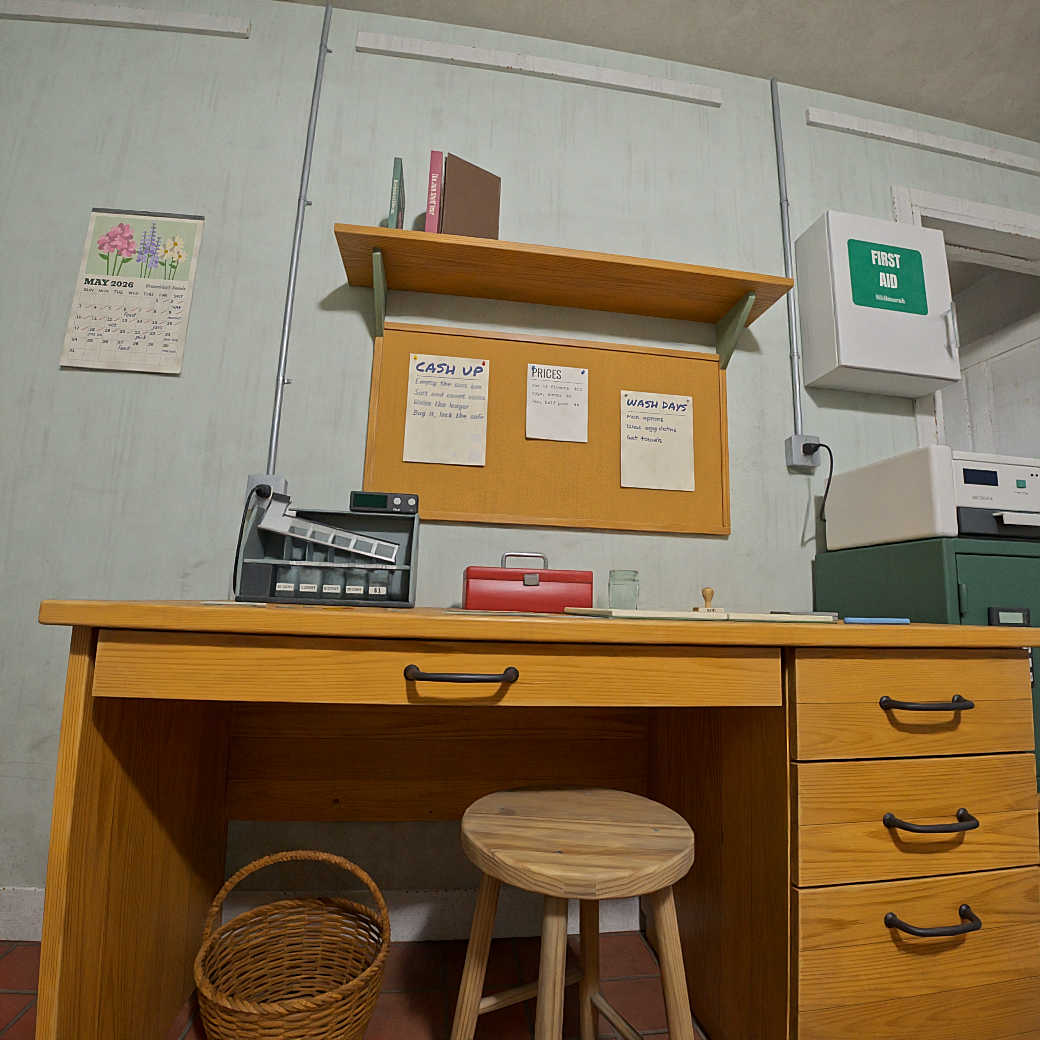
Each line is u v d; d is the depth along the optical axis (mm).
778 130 1645
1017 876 774
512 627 700
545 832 711
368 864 1219
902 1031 718
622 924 1263
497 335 1417
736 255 1578
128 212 1340
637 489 1416
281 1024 759
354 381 1371
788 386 1539
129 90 1398
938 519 1086
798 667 772
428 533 1343
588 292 1398
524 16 1534
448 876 1238
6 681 1167
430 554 1336
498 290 1403
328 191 1433
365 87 1493
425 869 1234
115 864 735
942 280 1484
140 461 1273
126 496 1258
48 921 618
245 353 1343
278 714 1189
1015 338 2269
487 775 1231
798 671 771
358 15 1524
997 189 1769
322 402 1352
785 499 1488
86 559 1227
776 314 1568
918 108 1750
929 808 770
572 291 1396
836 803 752
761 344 1546
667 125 1612
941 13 1441
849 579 1316
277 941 1018
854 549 1309
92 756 680
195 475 1286
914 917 744
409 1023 951
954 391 2560
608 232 1530
